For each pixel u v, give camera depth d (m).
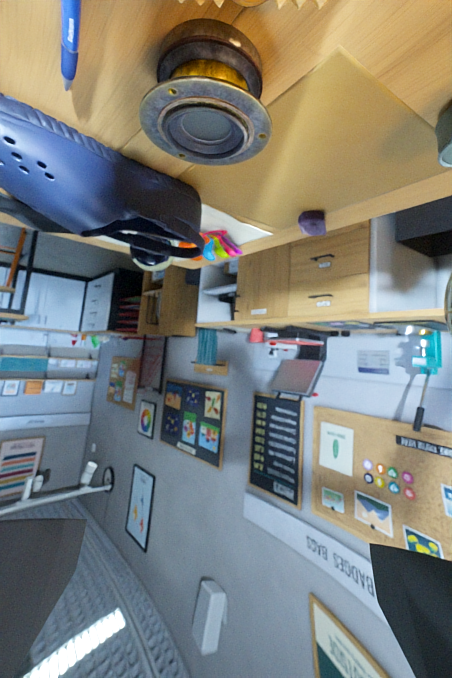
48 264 4.925
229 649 2.836
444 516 1.836
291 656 2.442
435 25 0.250
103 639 3.414
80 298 5.465
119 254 4.138
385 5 0.237
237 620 2.803
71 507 5.498
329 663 2.246
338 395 2.399
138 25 0.256
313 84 0.291
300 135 0.354
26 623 0.076
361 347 2.307
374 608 2.048
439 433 1.886
